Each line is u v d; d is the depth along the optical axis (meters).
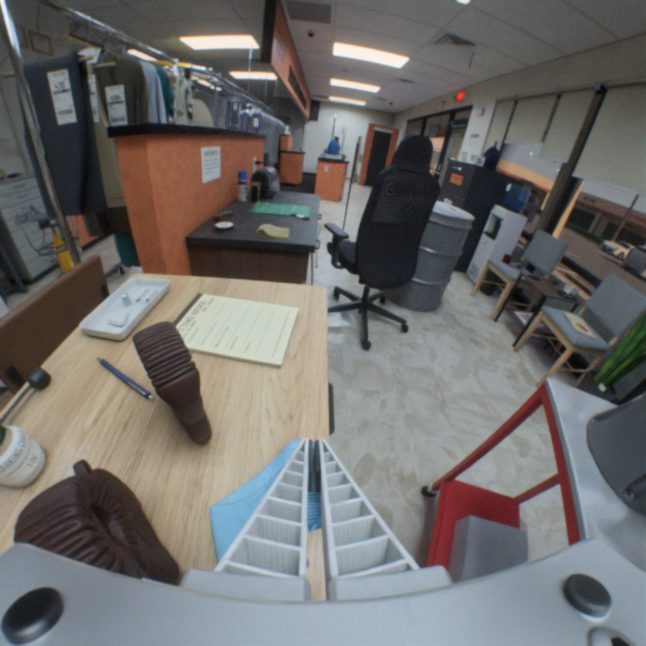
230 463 0.242
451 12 1.485
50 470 0.180
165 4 1.572
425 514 0.926
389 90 4.740
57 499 0.078
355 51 2.861
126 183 0.550
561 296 1.680
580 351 1.388
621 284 1.299
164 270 0.734
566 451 0.358
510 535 0.606
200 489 0.214
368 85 4.626
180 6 1.648
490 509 0.761
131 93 0.583
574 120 1.586
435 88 3.845
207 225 0.927
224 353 0.350
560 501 0.952
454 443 1.219
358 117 7.676
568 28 1.137
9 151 1.376
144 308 0.383
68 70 0.392
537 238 2.127
